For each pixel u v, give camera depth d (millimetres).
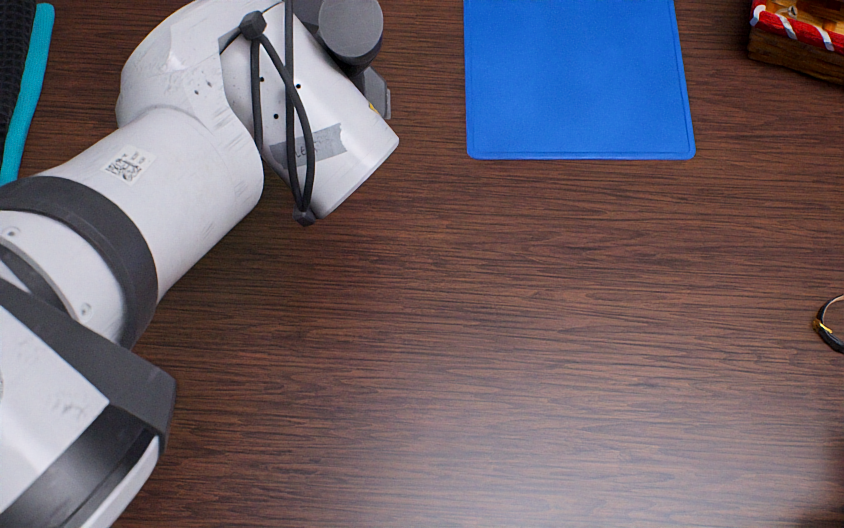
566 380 634
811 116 727
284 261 676
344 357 643
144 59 372
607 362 640
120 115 385
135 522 595
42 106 738
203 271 673
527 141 717
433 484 604
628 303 659
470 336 649
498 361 641
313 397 631
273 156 435
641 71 745
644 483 603
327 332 651
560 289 664
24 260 274
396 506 598
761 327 650
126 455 234
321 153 424
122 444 235
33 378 223
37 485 214
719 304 658
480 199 697
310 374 638
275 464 611
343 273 671
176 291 666
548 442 616
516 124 724
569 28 765
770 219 688
